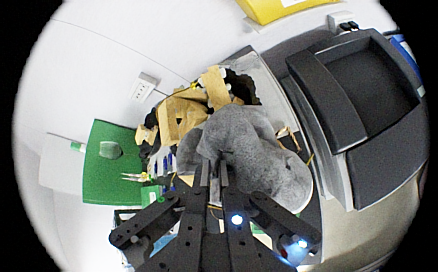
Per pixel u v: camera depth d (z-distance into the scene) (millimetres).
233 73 214
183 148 138
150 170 483
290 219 56
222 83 206
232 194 78
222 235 52
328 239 518
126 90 372
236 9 195
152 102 478
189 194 76
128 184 497
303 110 328
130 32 187
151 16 170
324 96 162
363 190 89
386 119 89
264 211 65
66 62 125
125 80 330
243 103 212
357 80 141
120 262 1373
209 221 238
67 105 271
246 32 264
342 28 143
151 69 329
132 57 263
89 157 364
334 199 629
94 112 404
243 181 101
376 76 99
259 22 164
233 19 224
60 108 252
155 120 500
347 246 353
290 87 415
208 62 356
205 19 217
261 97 232
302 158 163
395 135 56
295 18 134
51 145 317
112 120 508
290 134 177
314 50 178
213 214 237
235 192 80
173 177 357
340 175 139
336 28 162
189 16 201
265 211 64
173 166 367
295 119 184
